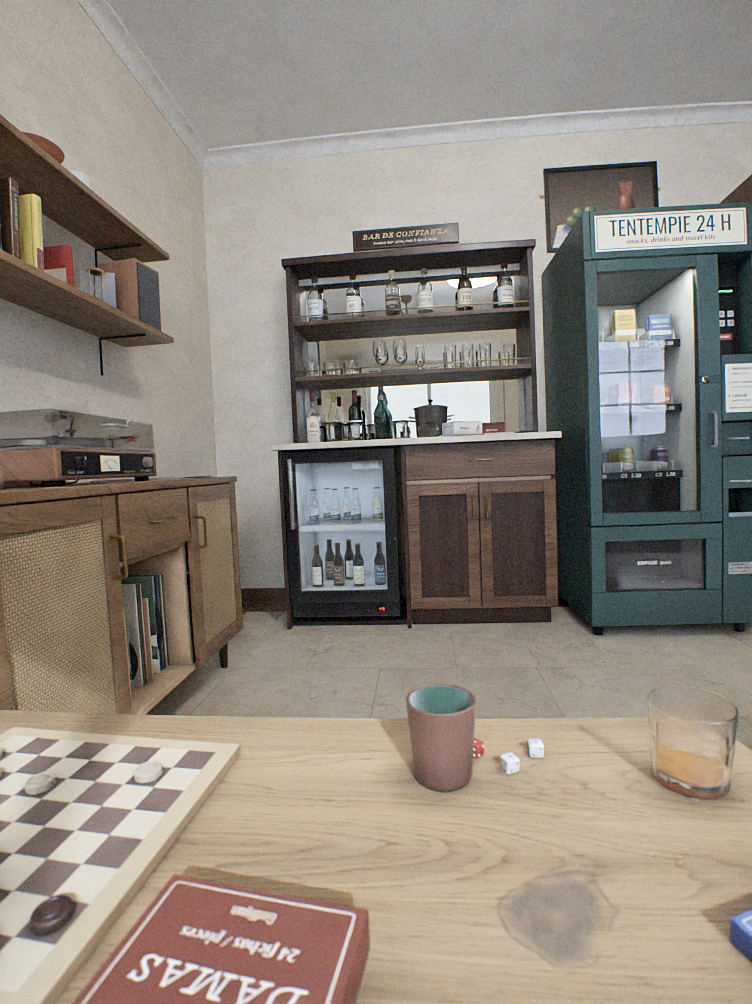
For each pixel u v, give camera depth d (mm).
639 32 2131
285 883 406
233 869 423
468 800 502
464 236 2818
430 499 2387
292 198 2897
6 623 890
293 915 321
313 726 665
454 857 427
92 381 1877
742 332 2107
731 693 1598
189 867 426
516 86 2461
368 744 615
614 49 2229
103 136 1967
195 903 333
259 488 3014
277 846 449
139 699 1403
